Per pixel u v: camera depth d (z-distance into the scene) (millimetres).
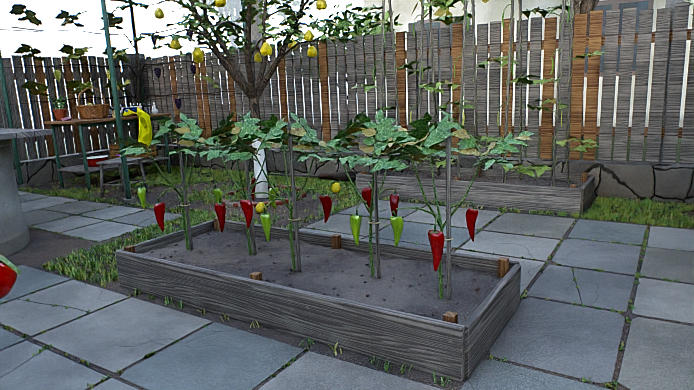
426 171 4979
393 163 1891
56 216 4415
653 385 1676
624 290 2421
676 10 3766
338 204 4381
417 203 4341
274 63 4505
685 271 2615
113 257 3239
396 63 5044
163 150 7181
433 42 4802
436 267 1836
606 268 2704
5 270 673
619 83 4059
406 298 2109
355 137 2278
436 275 2324
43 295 2663
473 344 1774
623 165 4159
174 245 2977
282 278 2386
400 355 1859
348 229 3646
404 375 1806
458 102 4566
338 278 2370
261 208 4199
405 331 1827
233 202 4518
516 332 2068
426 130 2017
